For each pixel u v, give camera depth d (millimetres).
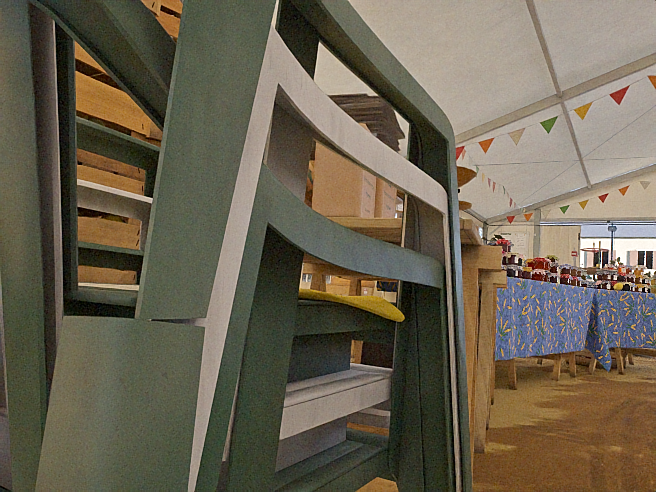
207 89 245
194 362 230
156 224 215
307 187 1216
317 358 557
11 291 305
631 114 6673
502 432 2344
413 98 491
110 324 202
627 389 3814
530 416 2709
